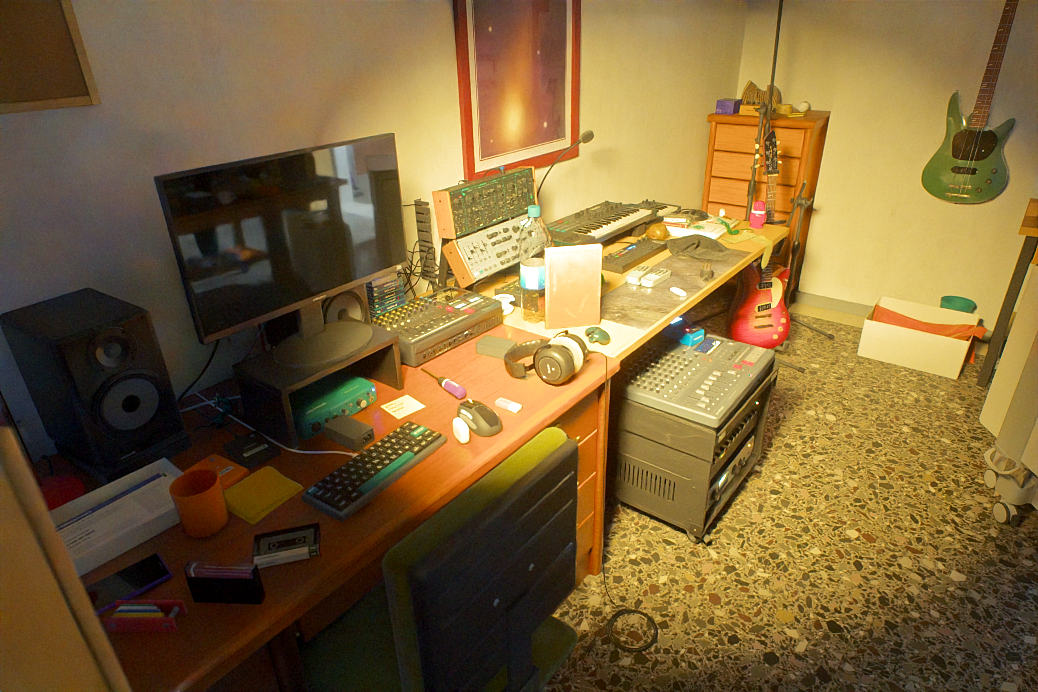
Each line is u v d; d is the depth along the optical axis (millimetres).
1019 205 3056
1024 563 2023
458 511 928
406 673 941
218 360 1693
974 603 1892
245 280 1275
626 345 1774
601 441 1791
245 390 1413
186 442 1383
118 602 989
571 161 2719
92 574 1078
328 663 1297
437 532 894
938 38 3010
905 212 3357
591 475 1823
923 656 1743
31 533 362
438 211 1933
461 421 1375
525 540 1028
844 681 1684
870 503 2286
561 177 2693
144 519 1180
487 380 1622
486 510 941
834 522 2207
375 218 1490
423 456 1328
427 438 1362
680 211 2782
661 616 1881
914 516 2222
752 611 1888
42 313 1250
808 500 2309
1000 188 2986
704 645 1791
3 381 1328
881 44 3153
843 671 1710
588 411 1700
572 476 1091
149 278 1501
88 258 1391
